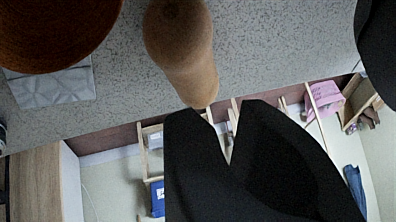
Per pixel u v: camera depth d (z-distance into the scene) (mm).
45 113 270
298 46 311
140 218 2363
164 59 180
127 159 2567
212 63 229
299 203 110
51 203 1248
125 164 2546
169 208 108
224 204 86
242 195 90
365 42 134
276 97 2659
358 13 136
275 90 2523
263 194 141
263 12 247
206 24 179
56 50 153
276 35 283
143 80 286
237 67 317
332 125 2897
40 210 1221
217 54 285
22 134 284
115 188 2446
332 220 84
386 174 2361
